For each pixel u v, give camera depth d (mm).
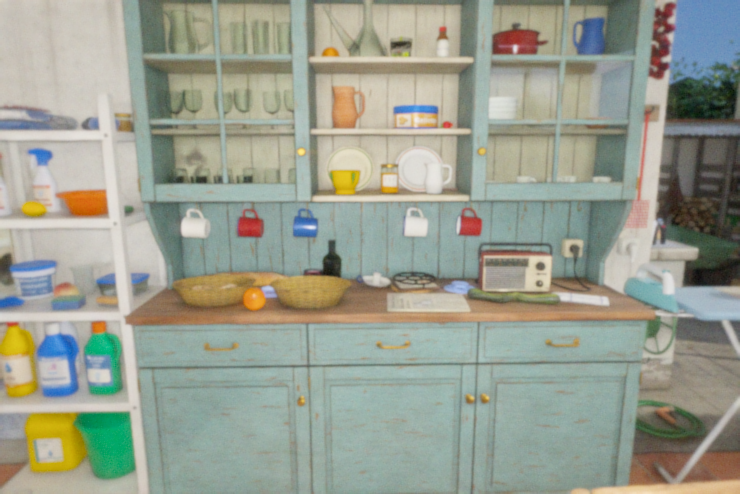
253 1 1877
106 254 2102
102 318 1769
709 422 2615
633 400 1781
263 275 2021
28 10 1908
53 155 2017
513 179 2067
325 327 1697
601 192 1781
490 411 1783
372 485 1825
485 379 1750
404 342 1712
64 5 1908
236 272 2032
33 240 2081
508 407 1777
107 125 1635
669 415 2654
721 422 2053
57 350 1848
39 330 2148
